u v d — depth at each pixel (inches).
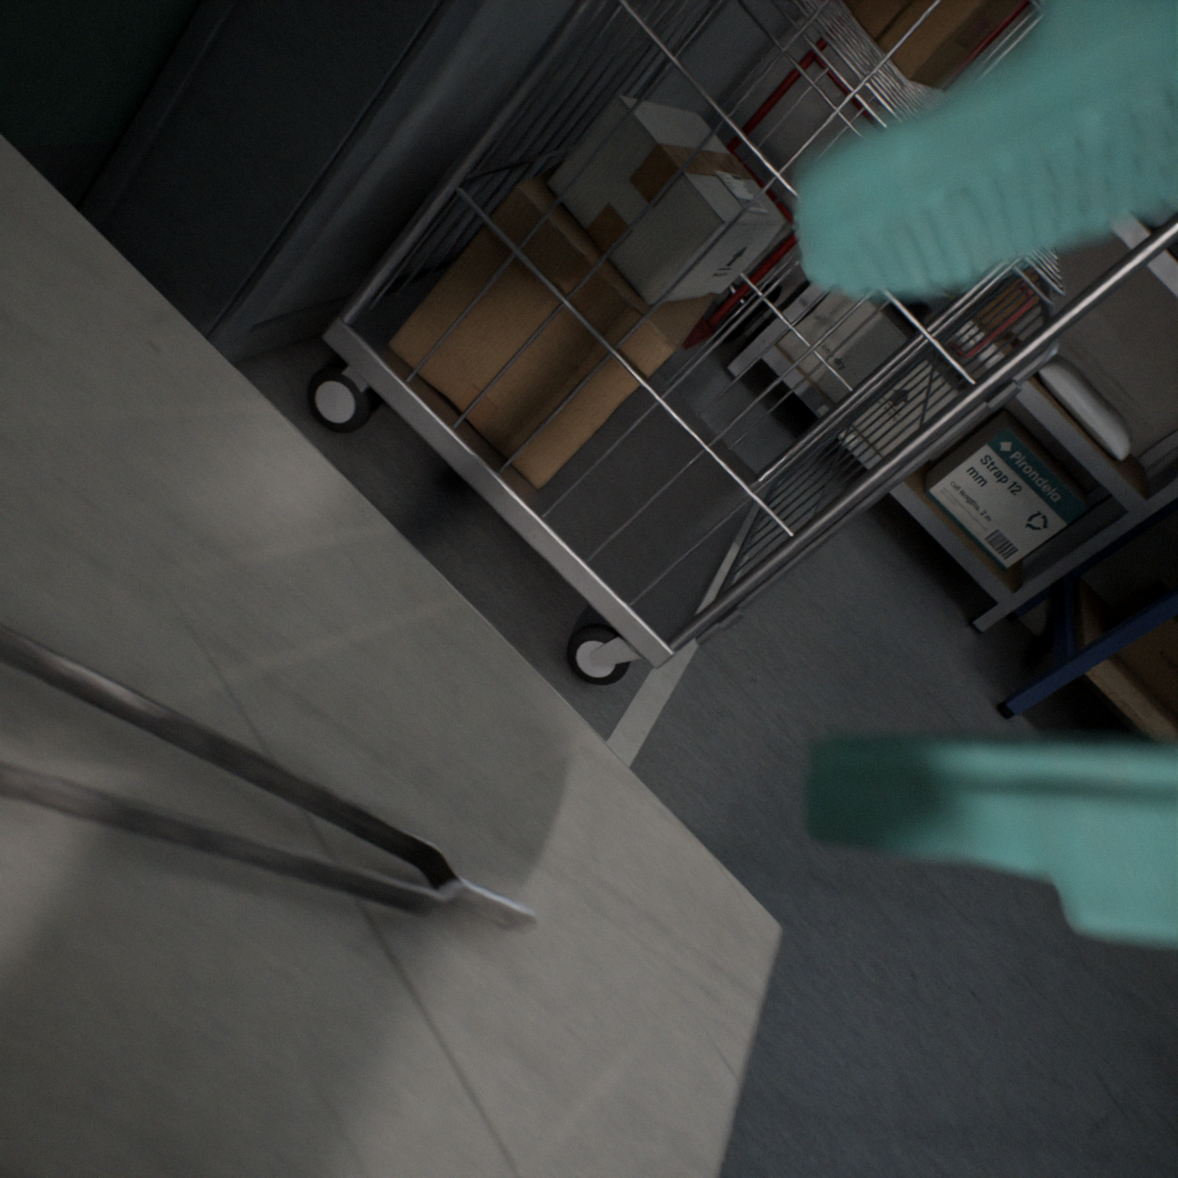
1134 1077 92.32
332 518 10.25
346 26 57.17
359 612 9.72
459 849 8.85
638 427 88.23
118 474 8.90
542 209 65.61
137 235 64.36
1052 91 4.53
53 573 7.97
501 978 8.37
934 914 87.37
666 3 85.78
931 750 4.82
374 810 8.52
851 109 132.46
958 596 136.52
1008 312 122.97
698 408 118.54
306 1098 6.91
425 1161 7.17
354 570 10.01
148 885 7.04
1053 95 4.55
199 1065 6.62
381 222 73.43
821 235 5.49
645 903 9.90
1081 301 58.24
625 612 71.16
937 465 136.04
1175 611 113.45
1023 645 140.98
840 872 82.20
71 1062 6.22
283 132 59.91
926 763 4.84
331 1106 6.98
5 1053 6.05
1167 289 129.89
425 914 8.26
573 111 74.94
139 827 7.08
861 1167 65.23
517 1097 7.87
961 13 70.12
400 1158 7.08
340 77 58.09
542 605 77.64
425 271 89.37
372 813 8.07
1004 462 128.27
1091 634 127.05
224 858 7.48
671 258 66.55
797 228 5.67
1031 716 127.52
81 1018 6.37
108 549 8.39
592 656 73.90
